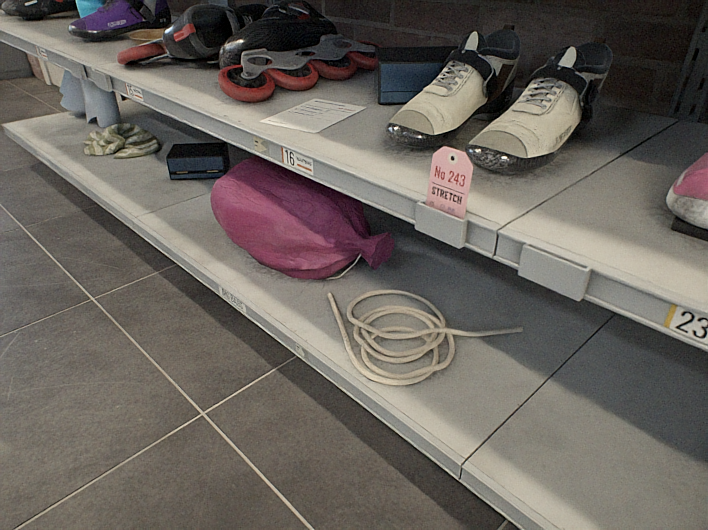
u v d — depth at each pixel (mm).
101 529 803
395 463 891
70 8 1677
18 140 1880
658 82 833
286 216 1044
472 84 725
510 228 533
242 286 1082
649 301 449
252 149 807
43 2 1619
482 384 847
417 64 857
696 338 433
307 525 804
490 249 548
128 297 1294
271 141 757
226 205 1072
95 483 868
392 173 651
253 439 935
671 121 798
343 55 1050
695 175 521
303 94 953
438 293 1055
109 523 811
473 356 901
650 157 682
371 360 895
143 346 1144
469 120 819
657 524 654
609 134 756
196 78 1053
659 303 443
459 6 1021
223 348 1135
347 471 879
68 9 1675
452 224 556
